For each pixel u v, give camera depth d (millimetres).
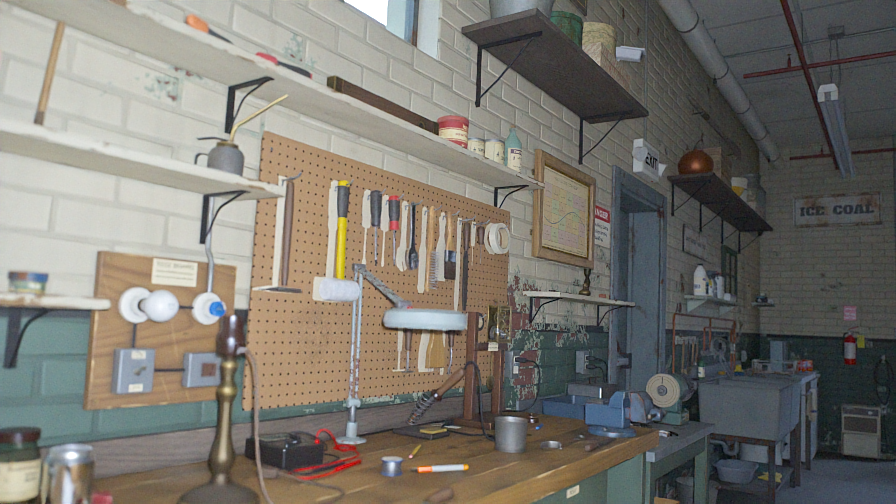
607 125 3457
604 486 1750
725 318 5820
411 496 1193
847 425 6442
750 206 5598
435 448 1645
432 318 1305
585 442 1824
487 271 2357
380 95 1918
